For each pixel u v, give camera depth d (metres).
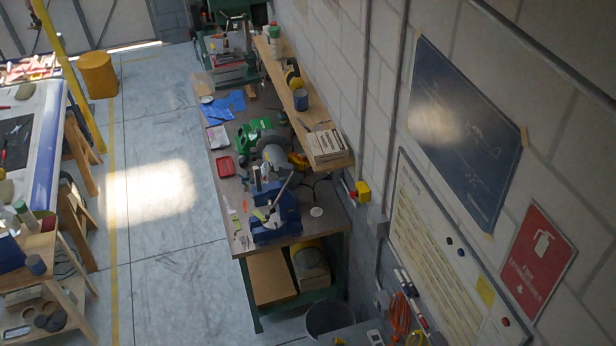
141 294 3.348
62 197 3.178
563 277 0.996
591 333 0.950
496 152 1.121
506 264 1.189
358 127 2.086
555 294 1.034
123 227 3.795
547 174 0.969
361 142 2.051
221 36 4.162
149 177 4.192
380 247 2.186
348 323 2.827
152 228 3.774
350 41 1.923
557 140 0.919
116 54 5.753
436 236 1.537
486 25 1.047
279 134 2.766
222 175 2.838
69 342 3.111
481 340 1.399
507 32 0.853
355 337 2.391
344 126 2.289
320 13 2.232
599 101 0.691
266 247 2.480
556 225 0.979
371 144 1.974
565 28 0.831
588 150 0.847
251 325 3.141
